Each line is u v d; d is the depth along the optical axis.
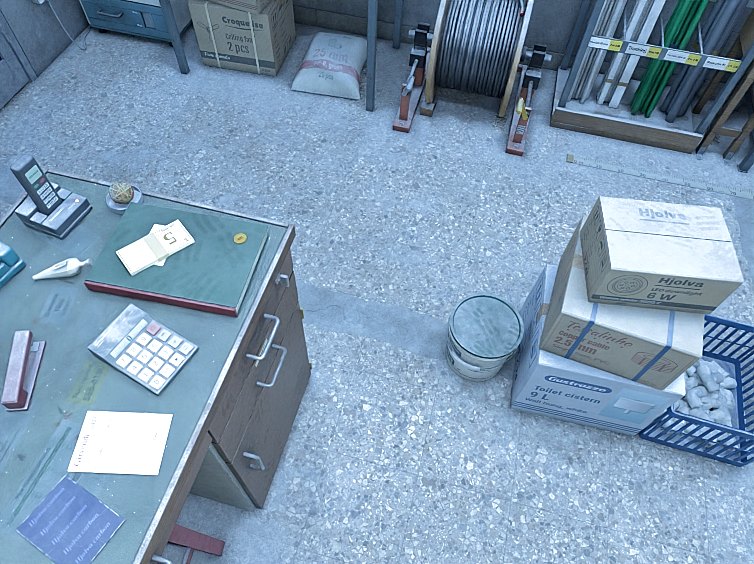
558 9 2.725
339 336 2.046
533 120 2.749
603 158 2.613
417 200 2.431
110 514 0.884
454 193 2.461
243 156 2.550
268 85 2.839
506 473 1.787
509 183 2.505
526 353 1.826
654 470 1.807
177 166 2.502
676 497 1.761
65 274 1.117
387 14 2.977
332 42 2.824
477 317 1.849
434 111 2.765
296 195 2.426
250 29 2.685
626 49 2.354
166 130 2.631
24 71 2.754
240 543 1.650
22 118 2.648
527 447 1.837
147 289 1.089
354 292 2.155
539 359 1.618
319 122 2.694
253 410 1.302
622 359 1.524
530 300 1.958
